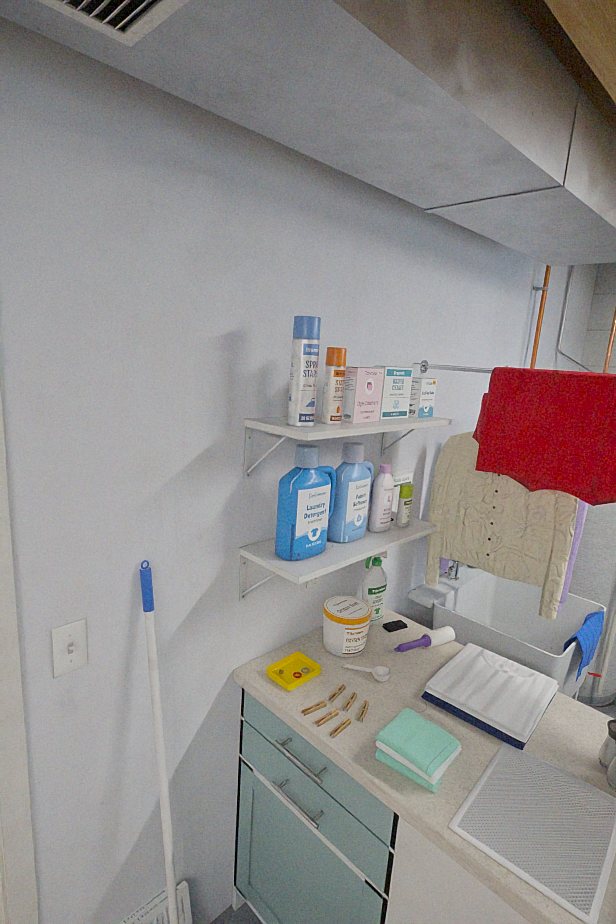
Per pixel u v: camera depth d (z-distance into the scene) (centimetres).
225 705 143.9
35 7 63.5
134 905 134.8
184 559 123.1
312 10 60.7
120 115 92.3
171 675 127.6
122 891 130.8
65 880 117.7
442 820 99.8
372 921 117.6
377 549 140.4
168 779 134.2
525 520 169.4
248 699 143.8
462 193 123.1
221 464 125.1
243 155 111.8
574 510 158.3
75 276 92.4
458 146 96.4
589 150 119.8
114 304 98.5
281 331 130.1
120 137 93.0
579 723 129.7
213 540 128.3
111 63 75.3
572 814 102.6
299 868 137.0
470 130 89.4
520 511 170.2
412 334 171.6
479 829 98.4
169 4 60.7
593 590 255.7
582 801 104.9
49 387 93.2
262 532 140.2
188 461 118.1
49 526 98.4
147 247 100.8
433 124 88.1
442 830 97.7
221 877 158.6
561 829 99.2
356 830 118.0
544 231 152.7
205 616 131.6
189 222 106.1
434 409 191.9
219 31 66.0
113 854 126.2
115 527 108.3
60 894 117.5
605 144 126.1
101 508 105.2
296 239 127.4
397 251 156.8
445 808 102.5
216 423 121.5
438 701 132.1
